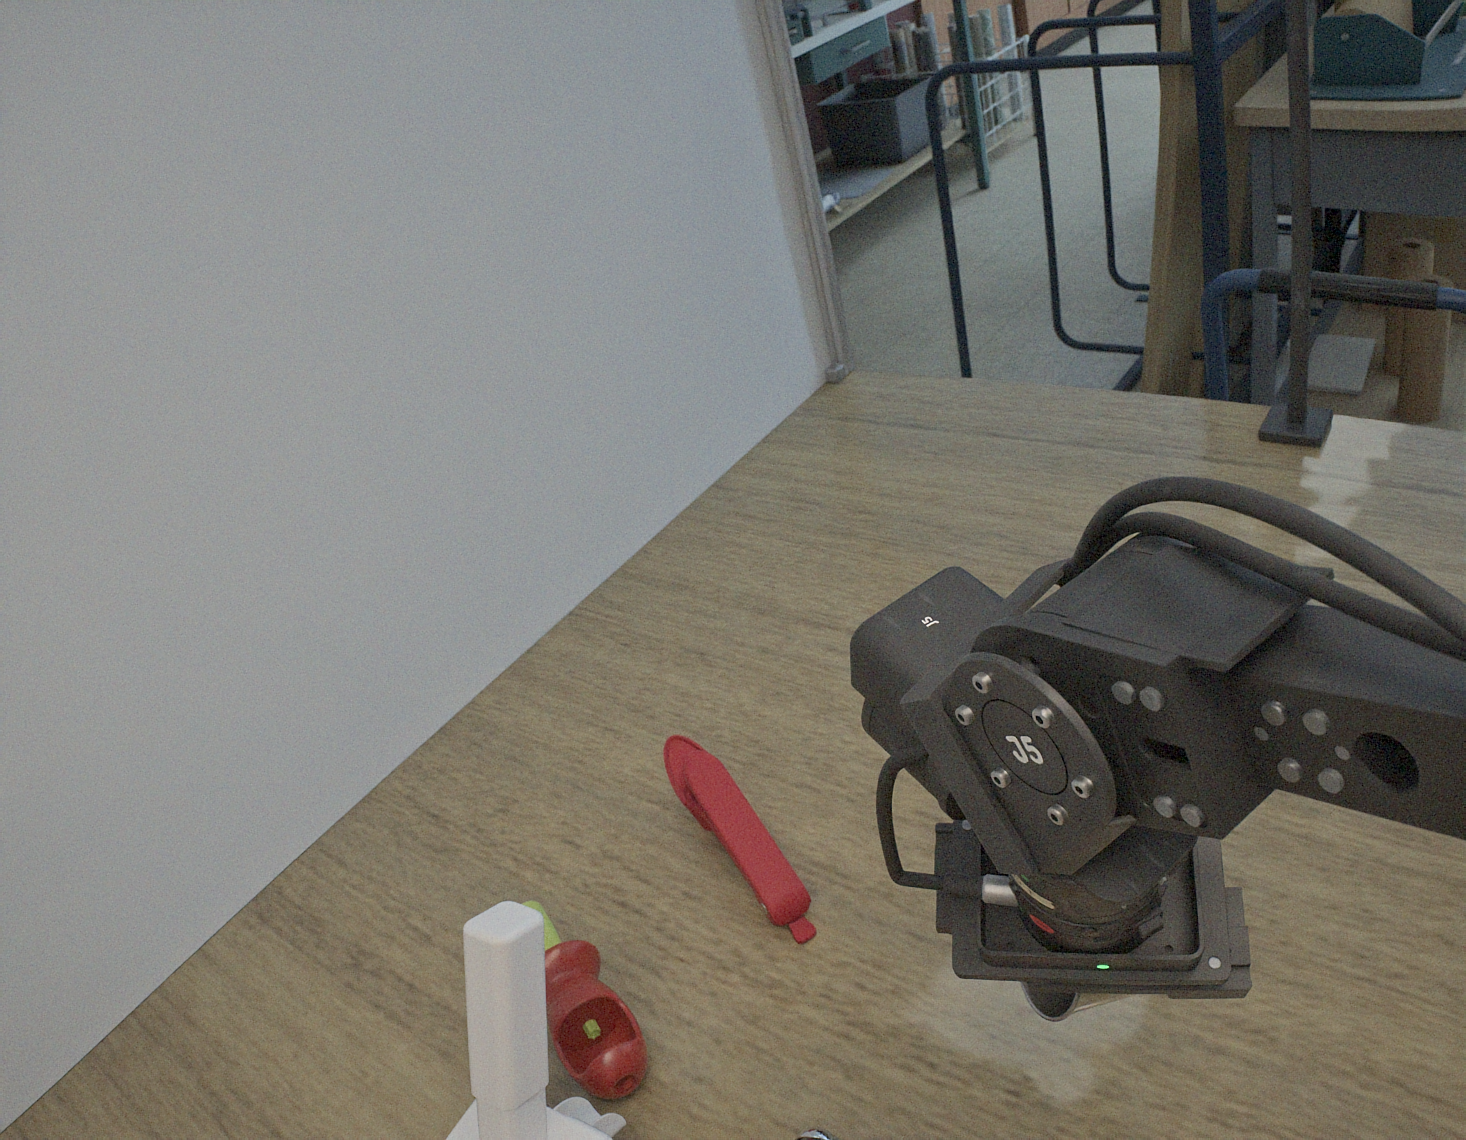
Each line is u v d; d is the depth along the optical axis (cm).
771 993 66.5
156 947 78.3
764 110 115.4
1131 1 686.3
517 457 97.7
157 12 64.7
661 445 113.0
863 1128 58.0
